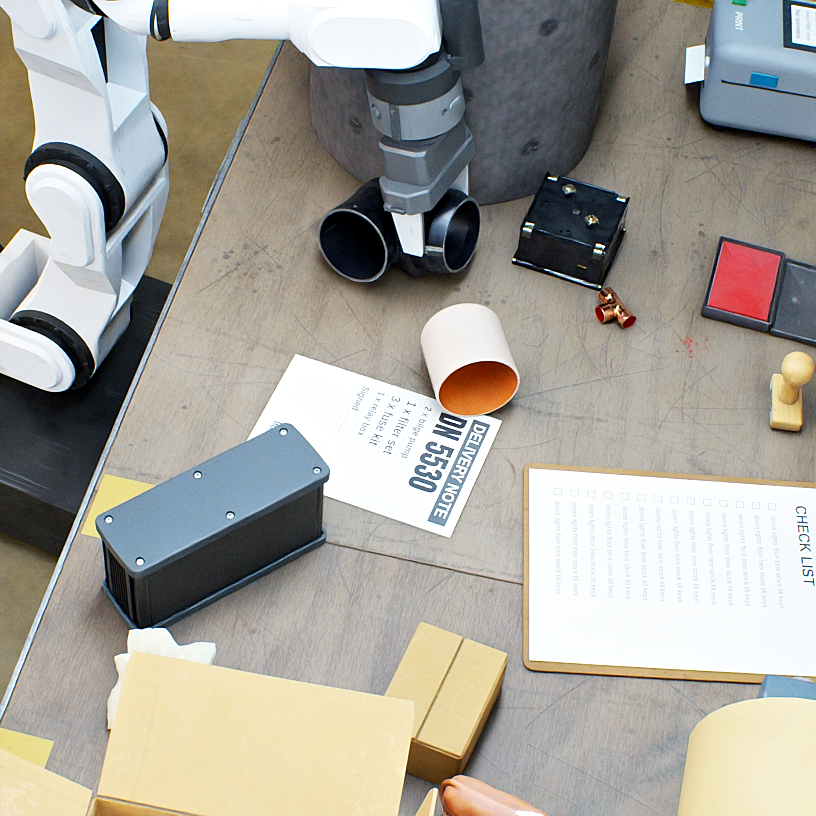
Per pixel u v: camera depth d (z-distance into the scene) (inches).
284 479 60.80
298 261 72.93
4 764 49.00
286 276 72.36
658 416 68.99
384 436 67.37
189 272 72.16
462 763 57.13
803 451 68.36
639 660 61.71
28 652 60.52
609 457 67.55
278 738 50.85
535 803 58.14
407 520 64.99
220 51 136.04
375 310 71.50
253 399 68.20
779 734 46.68
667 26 84.56
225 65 135.01
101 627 61.32
